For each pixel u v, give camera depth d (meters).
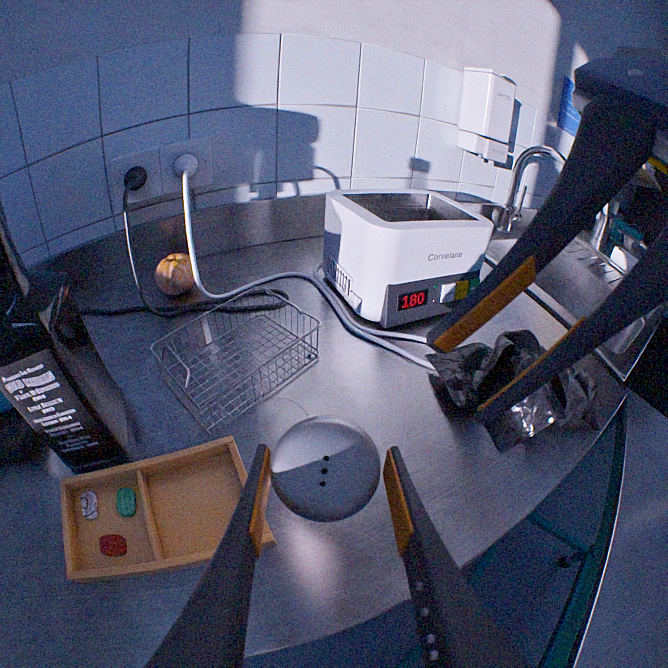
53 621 0.104
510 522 0.216
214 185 0.480
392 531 0.220
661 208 0.959
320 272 0.509
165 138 0.383
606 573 0.204
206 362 0.349
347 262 0.402
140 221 0.456
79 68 0.221
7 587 0.107
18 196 0.288
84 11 0.167
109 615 0.127
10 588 0.108
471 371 0.344
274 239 0.584
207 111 0.385
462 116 0.533
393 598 0.175
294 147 0.492
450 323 0.092
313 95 0.433
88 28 0.187
